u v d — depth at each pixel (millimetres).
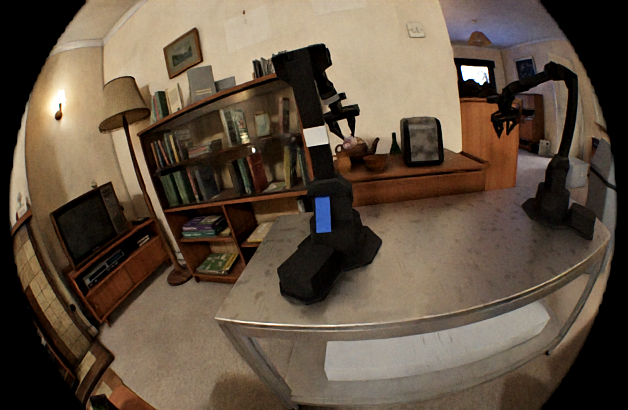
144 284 1489
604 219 343
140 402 270
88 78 1032
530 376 346
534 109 2514
